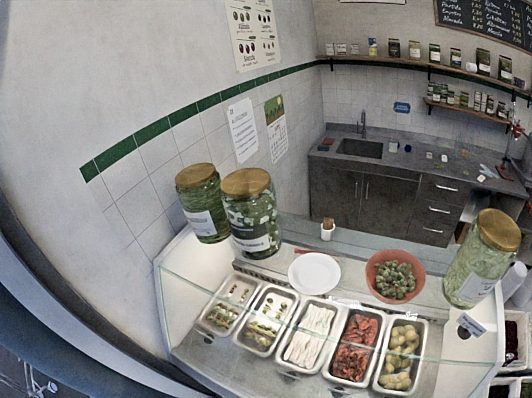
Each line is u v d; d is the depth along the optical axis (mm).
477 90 1344
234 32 891
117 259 638
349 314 843
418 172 1570
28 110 313
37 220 389
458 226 1837
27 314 353
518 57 871
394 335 721
